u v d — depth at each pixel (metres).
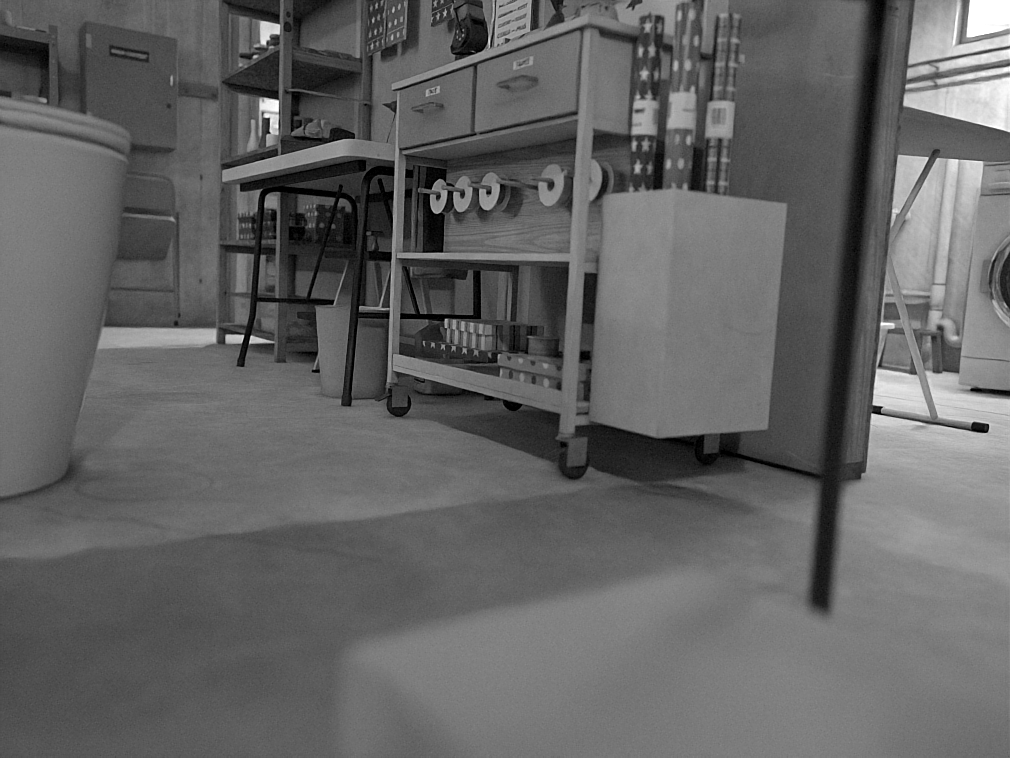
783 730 0.416
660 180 2.220
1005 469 2.072
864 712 0.438
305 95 4.265
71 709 0.761
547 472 1.779
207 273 5.329
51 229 1.337
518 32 2.698
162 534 1.253
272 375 3.133
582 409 1.739
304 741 0.726
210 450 1.828
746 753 0.393
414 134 2.183
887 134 1.780
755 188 1.967
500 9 2.779
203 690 0.804
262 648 0.896
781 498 1.661
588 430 2.309
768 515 1.530
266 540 1.247
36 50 4.684
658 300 1.544
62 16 4.756
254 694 0.800
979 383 3.774
